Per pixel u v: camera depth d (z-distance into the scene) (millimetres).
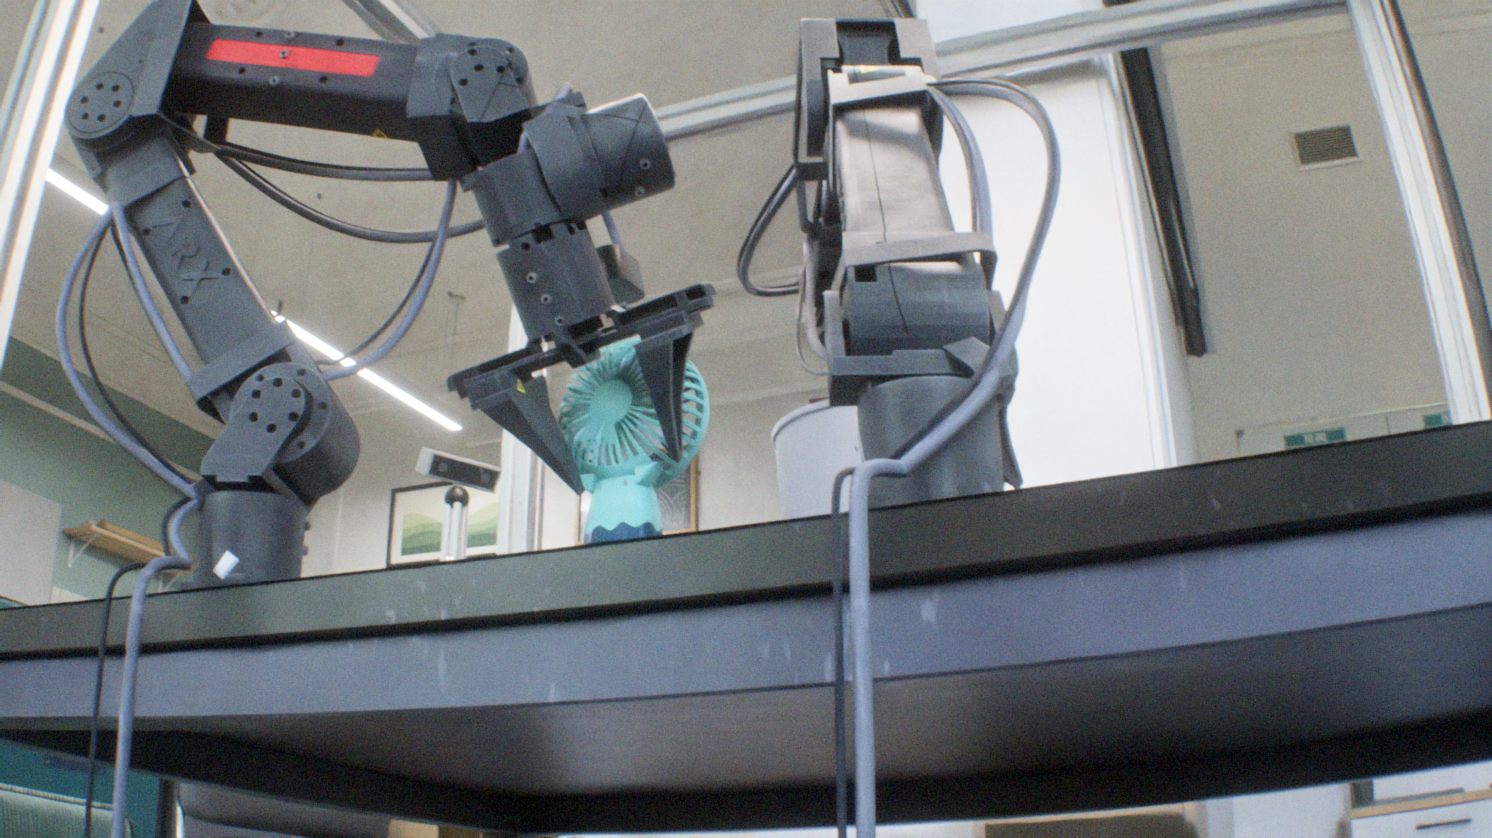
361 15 1411
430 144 797
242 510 680
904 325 578
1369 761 1076
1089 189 1477
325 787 1120
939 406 539
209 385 703
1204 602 465
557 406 6837
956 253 590
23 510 6210
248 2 4321
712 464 6368
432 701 583
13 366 6293
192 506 686
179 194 759
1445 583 429
